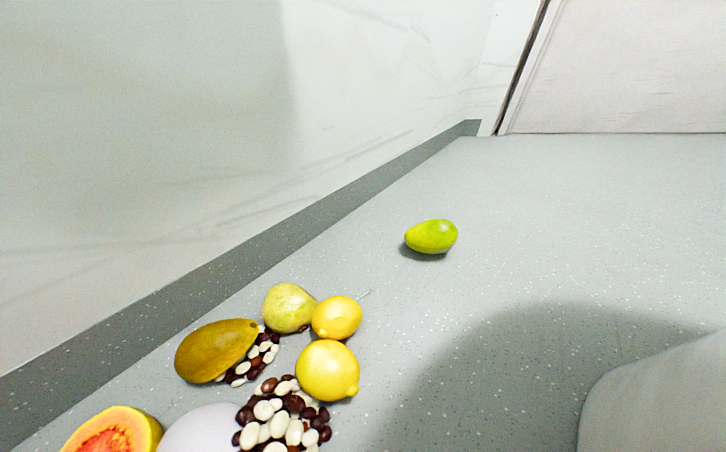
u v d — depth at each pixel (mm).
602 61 786
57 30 144
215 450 159
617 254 343
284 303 271
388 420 200
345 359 206
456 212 499
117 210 203
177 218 245
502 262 353
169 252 253
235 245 320
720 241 344
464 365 232
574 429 183
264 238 355
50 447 208
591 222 418
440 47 578
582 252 354
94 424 192
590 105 877
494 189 579
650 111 813
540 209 474
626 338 239
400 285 334
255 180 303
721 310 254
